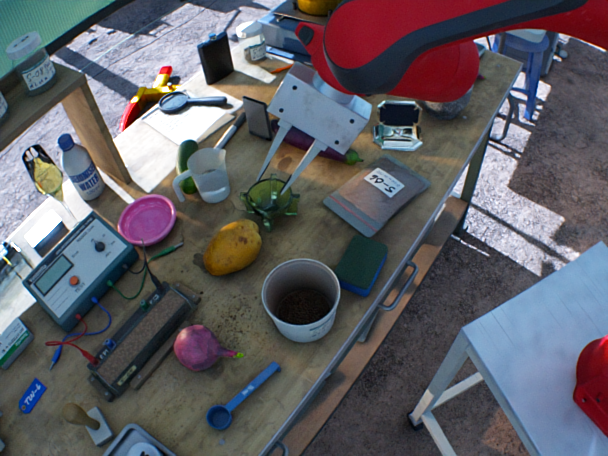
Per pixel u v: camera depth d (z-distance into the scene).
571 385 0.663
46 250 0.882
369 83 0.380
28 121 0.685
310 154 0.629
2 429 0.638
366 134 1.009
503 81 1.111
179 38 2.954
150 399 0.678
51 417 0.657
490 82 1.109
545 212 1.814
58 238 0.899
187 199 0.933
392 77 0.371
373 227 0.838
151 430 0.646
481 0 0.294
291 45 1.211
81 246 0.801
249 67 1.214
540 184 1.911
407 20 0.336
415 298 1.633
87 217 0.833
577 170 1.948
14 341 0.730
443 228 1.555
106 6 0.951
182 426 0.649
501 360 0.712
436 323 1.564
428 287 1.655
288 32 1.180
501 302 1.584
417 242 0.838
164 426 0.650
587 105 2.248
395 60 0.356
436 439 1.130
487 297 1.603
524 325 0.746
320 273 0.731
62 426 0.647
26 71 0.676
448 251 1.742
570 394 0.654
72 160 0.867
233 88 1.158
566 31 0.287
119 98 2.572
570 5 0.258
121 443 0.627
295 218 0.880
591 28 0.272
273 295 0.738
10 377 0.703
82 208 0.946
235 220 0.889
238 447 0.626
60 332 0.760
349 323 0.740
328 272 0.711
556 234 1.740
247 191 0.932
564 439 0.607
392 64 0.359
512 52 2.422
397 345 1.529
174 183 0.853
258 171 0.964
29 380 0.700
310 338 0.709
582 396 0.640
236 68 1.217
